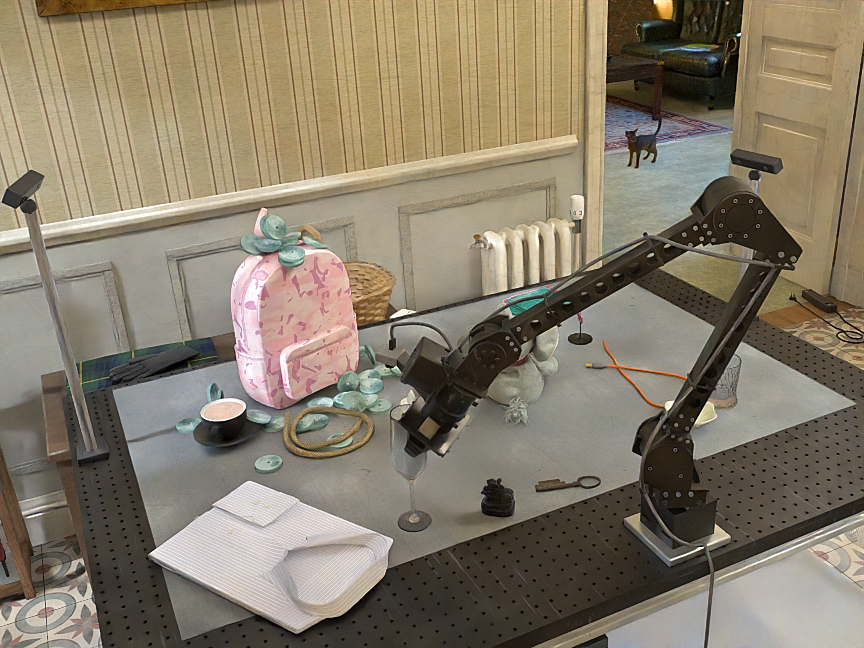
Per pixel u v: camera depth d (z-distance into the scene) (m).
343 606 1.313
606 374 1.948
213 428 1.730
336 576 1.387
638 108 7.768
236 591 1.364
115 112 2.386
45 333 2.525
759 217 1.174
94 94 2.349
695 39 8.238
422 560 1.429
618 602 1.340
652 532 1.438
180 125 2.468
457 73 2.749
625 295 2.326
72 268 2.484
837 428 1.707
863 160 3.723
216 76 2.459
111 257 2.523
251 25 2.448
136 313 2.612
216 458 1.731
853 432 1.691
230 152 2.552
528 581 1.371
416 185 2.832
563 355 2.040
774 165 1.938
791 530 1.460
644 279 2.417
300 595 1.353
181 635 1.307
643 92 8.415
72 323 2.546
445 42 2.696
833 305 3.887
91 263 2.506
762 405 1.796
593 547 1.434
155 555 1.452
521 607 1.321
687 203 5.362
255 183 2.615
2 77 2.247
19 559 2.452
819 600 2.016
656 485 1.363
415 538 1.478
